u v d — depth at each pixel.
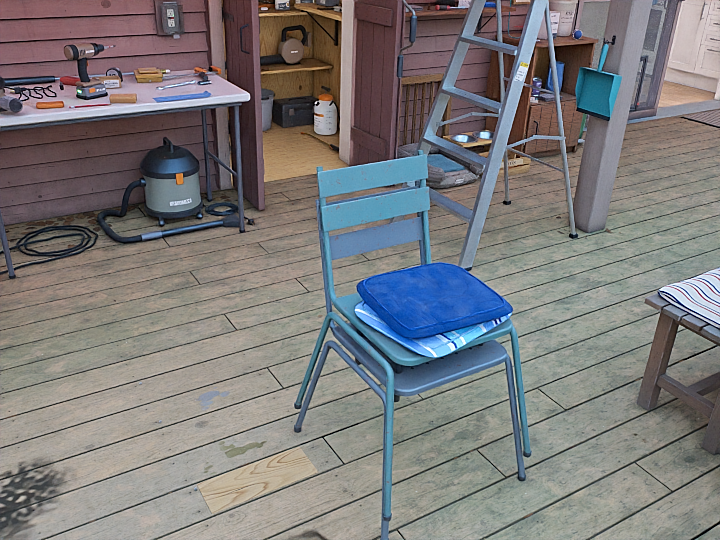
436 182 4.289
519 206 4.141
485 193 3.265
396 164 2.050
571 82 4.999
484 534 1.947
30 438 2.231
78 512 1.968
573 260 3.517
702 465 2.222
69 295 3.038
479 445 2.271
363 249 2.079
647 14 3.355
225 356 2.668
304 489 2.074
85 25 3.479
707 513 2.043
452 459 2.214
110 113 3.031
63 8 3.395
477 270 3.382
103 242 3.517
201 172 4.116
